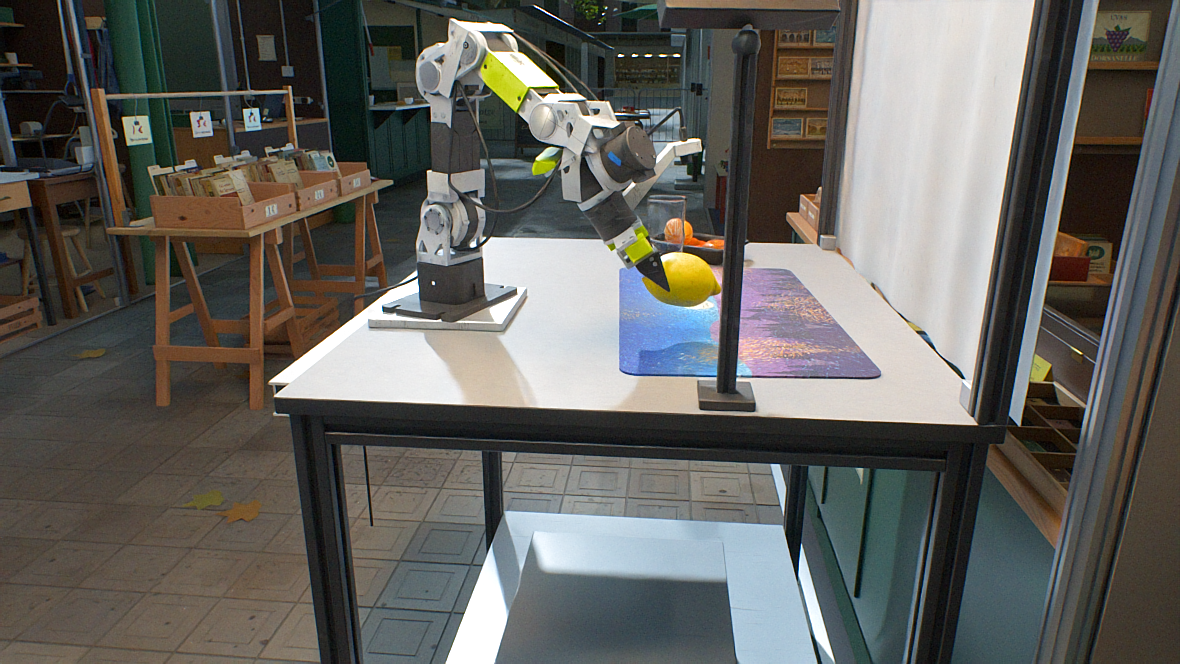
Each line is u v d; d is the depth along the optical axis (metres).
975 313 0.905
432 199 1.104
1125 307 0.614
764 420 0.819
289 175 3.478
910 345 1.038
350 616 0.990
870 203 1.364
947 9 1.022
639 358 0.978
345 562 0.966
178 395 3.244
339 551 0.938
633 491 2.497
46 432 2.901
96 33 6.880
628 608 1.285
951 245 0.985
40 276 4.069
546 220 7.298
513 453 2.749
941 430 0.804
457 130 1.073
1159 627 0.687
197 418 3.025
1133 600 0.682
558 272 1.426
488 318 1.104
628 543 1.465
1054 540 0.845
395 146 9.312
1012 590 1.007
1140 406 0.628
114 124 7.273
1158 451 0.638
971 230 0.920
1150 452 0.639
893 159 1.260
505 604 1.595
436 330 1.095
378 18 12.153
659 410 0.832
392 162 9.219
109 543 2.215
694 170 9.486
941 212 1.041
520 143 13.123
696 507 2.404
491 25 1.038
